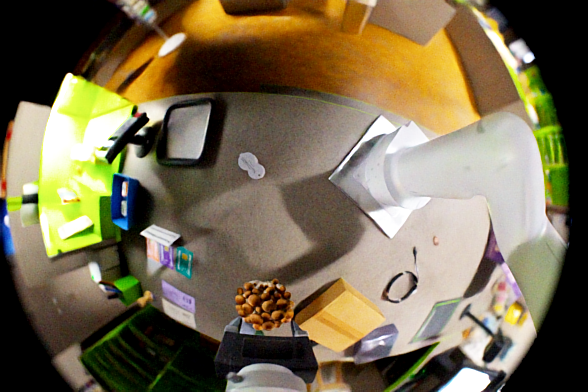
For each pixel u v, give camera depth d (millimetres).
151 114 336
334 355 334
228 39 1233
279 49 1204
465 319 284
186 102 309
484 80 622
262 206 323
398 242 304
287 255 325
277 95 308
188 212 339
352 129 300
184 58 1286
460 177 92
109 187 345
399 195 216
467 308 274
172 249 349
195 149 325
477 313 273
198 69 1281
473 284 279
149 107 336
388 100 1156
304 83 1214
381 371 528
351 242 313
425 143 150
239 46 1231
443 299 296
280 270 328
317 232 318
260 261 331
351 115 298
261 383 72
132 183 316
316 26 1145
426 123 1129
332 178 297
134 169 350
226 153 323
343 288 278
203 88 1288
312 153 310
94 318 540
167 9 1090
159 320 1372
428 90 1088
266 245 327
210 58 1263
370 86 1162
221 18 1213
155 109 334
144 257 364
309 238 320
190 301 356
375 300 315
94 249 274
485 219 268
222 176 327
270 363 111
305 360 118
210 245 338
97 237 286
